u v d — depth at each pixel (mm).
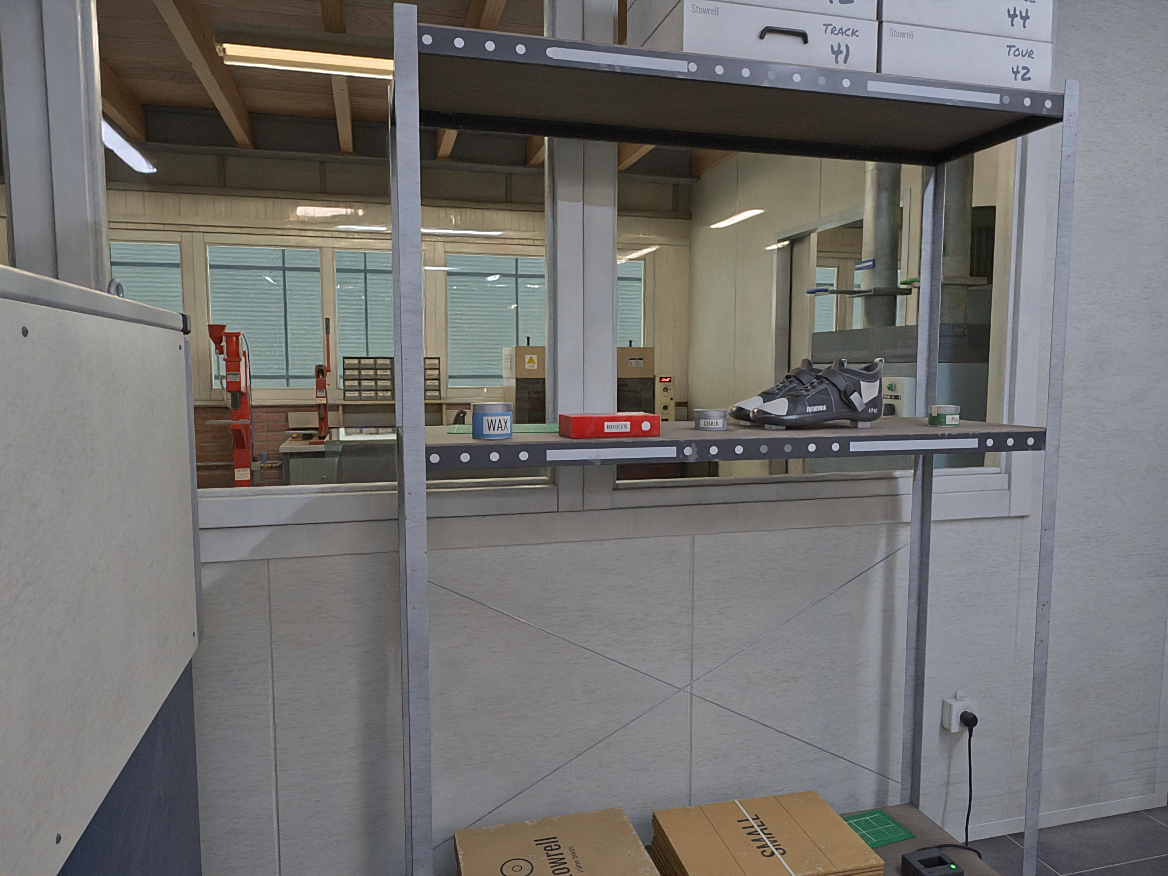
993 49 1587
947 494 2196
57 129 1566
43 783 780
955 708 2229
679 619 2036
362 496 1780
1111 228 2273
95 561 940
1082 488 2331
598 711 2001
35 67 1559
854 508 2123
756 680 2109
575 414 1484
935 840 1998
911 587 2111
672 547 2013
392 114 1599
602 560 1968
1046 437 1667
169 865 1294
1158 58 2262
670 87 1539
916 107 1657
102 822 989
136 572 1100
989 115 1710
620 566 1981
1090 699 2411
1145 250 2311
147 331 1185
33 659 764
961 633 2266
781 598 2106
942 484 2199
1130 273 2305
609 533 1952
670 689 2047
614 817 1851
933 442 1598
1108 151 2246
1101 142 2237
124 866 1069
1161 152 2294
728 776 2114
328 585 1804
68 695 848
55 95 1560
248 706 1783
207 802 1779
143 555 1135
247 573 1757
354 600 1822
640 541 1989
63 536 846
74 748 861
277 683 1794
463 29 1296
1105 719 2433
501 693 1932
